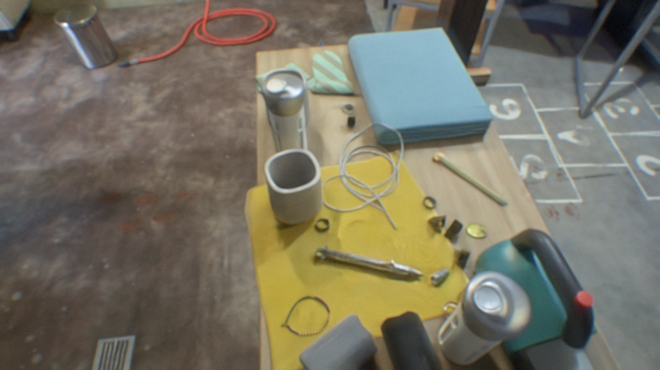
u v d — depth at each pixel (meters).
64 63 2.233
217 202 1.642
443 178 0.678
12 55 2.287
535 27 2.368
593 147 1.789
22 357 1.286
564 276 0.413
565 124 1.879
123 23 2.471
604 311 1.344
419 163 0.699
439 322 0.532
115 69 2.192
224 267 1.465
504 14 2.459
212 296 1.399
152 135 1.881
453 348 0.469
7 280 1.449
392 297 0.553
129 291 1.415
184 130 1.897
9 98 2.060
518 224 0.621
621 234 1.520
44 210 1.632
